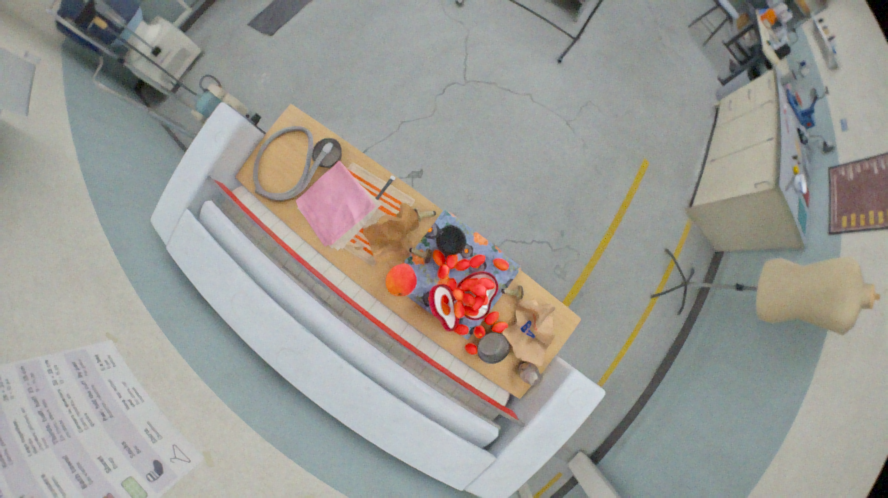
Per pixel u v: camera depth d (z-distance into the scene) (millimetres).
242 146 661
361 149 1667
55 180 318
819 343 467
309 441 514
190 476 242
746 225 1187
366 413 572
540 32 1709
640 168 1672
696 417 1058
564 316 698
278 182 708
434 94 1682
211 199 632
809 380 443
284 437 474
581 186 1664
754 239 1182
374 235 676
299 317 610
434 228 700
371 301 691
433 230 700
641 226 1656
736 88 1408
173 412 316
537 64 1696
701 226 1617
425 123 1674
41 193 250
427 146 1668
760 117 1017
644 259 1648
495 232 1651
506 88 1686
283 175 709
